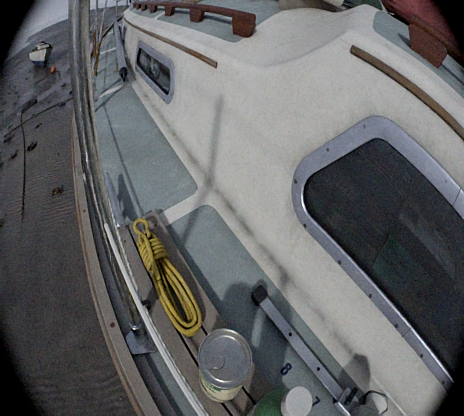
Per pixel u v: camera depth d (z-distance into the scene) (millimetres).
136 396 407
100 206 267
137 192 769
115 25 2273
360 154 438
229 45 722
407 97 326
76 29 152
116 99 1191
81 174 798
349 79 413
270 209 646
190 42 819
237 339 390
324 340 525
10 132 5067
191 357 445
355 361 487
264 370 478
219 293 588
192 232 694
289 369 477
